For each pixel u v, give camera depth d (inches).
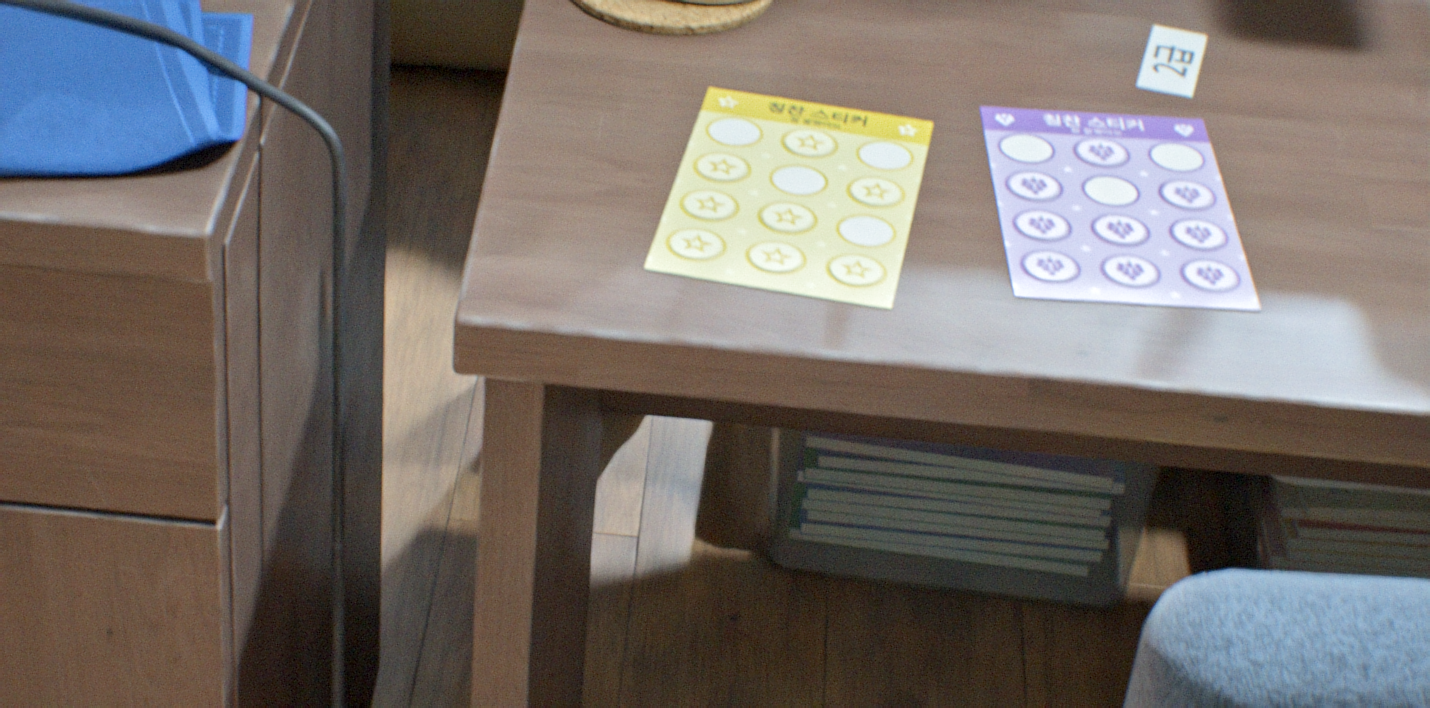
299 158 53.56
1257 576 29.19
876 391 44.47
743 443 91.05
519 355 44.52
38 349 47.01
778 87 50.64
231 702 51.91
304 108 48.24
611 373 44.60
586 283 45.23
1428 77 52.58
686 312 44.77
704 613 84.21
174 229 44.99
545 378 44.74
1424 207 48.86
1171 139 50.08
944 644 83.83
